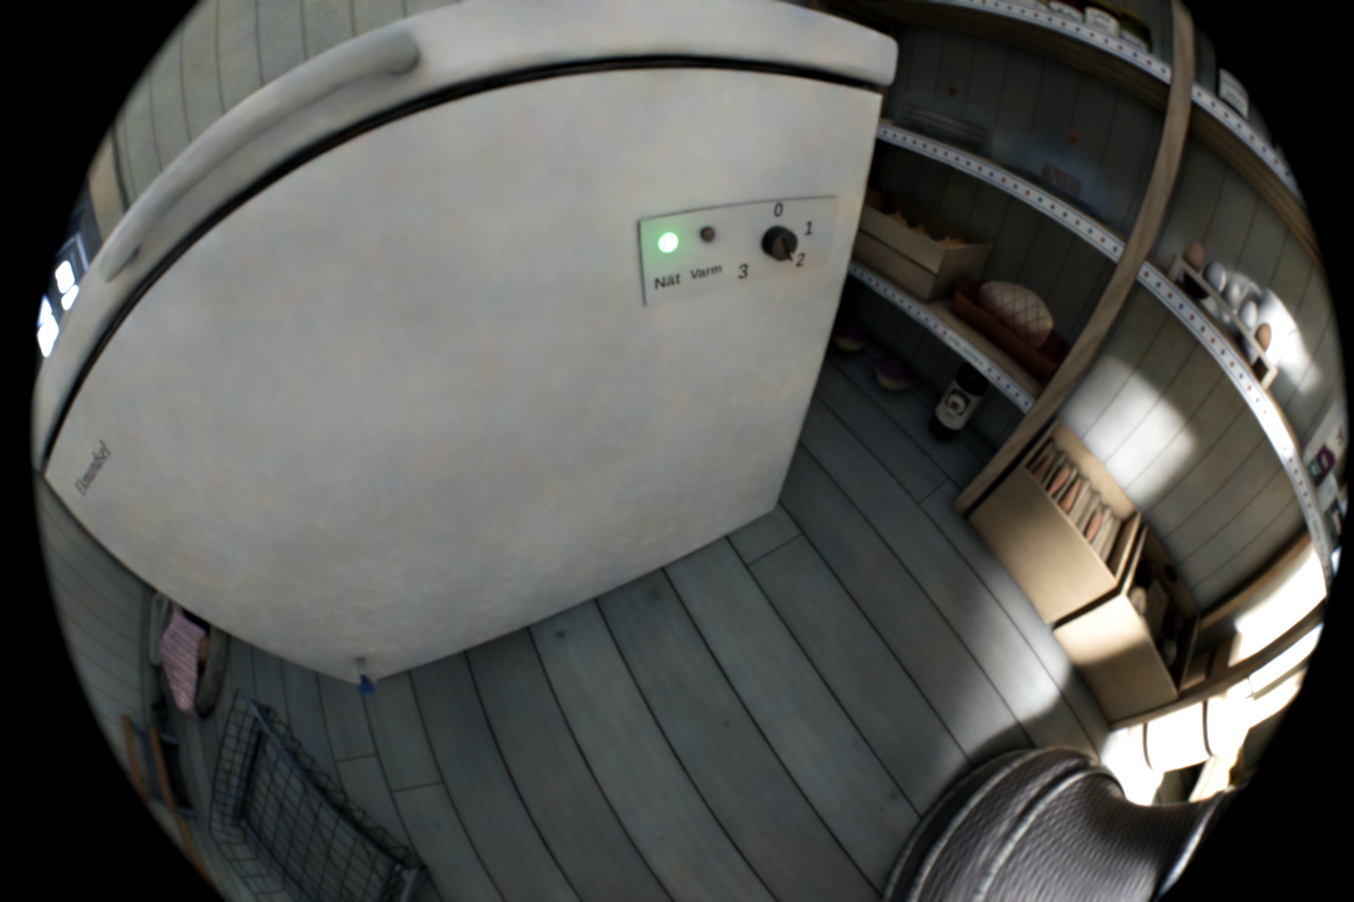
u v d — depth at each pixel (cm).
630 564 65.8
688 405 43.6
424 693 57.9
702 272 31.5
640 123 20.5
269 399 18.2
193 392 13.0
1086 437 68.4
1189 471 40.0
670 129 21.6
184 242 8.2
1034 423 58.6
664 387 39.7
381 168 14.6
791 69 22.4
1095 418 64.7
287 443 21.1
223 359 14.0
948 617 68.7
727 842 43.9
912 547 80.0
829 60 20.6
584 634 69.3
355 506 28.9
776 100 22.6
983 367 65.9
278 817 23.6
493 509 39.4
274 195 11.1
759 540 82.5
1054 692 52.4
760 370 45.5
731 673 64.9
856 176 31.0
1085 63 23.3
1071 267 58.2
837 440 99.9
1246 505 22.5
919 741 52.9
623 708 60.5
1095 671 48.5
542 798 47.9
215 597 21.8
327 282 16.8
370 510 30.2
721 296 34.8
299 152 10.8
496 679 62.0
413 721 53.5
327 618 35.8
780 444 61.4
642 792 50.3
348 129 12.5
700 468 54.3
